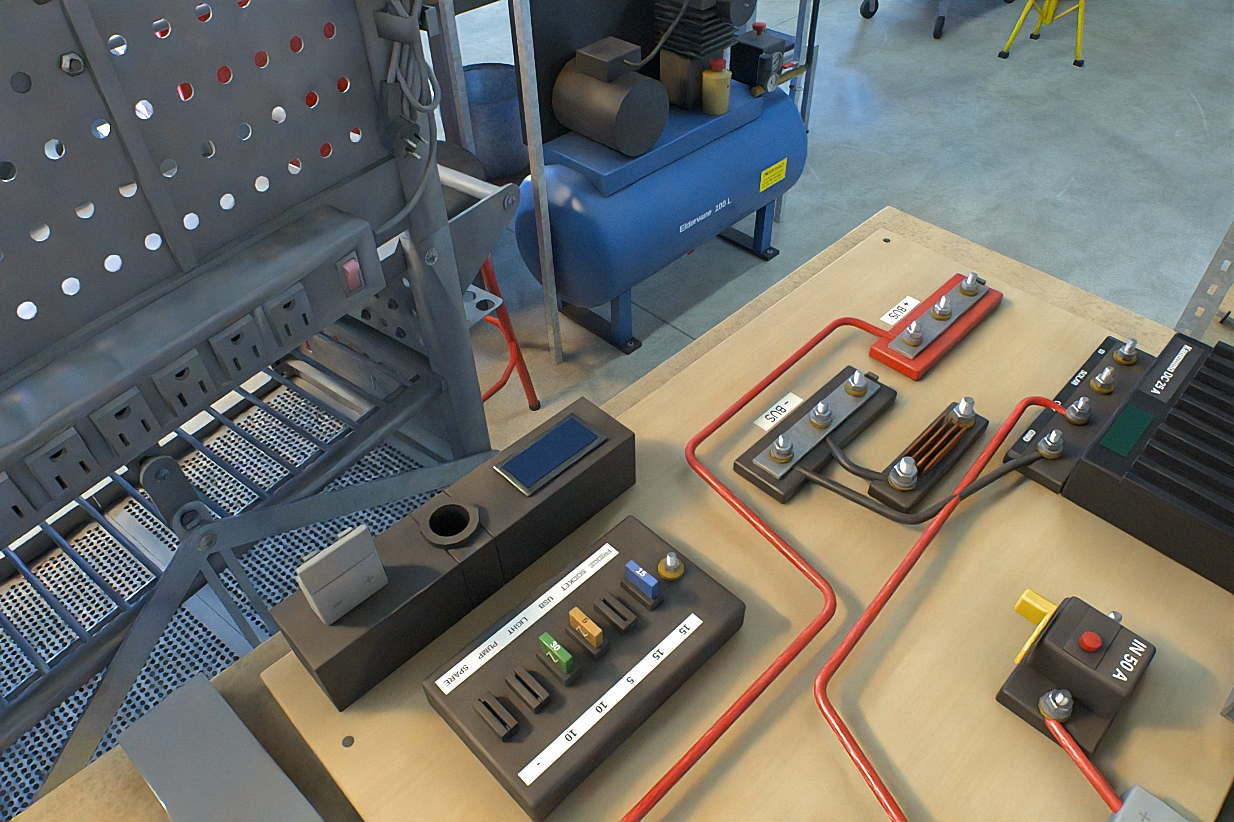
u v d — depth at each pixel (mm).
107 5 470
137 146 514
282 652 442
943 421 517
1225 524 417
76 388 500
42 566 979
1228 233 994
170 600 676
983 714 394
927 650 420
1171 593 438
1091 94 2945
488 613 443
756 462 498
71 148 487
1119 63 3145
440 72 1676
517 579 458
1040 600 393
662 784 362
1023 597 395
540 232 1698
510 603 447
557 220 1715
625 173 1712
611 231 1708
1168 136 2708
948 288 619
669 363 600
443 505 434
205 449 812
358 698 409
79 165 495
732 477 506
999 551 461
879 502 489
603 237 1703
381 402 853
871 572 455
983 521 477
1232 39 3328
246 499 1052
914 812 363
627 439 471
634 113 1640
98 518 753
